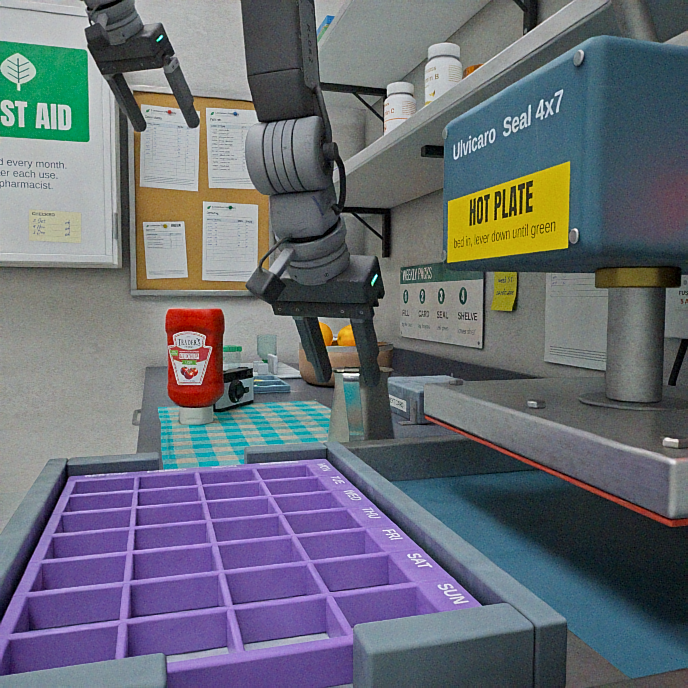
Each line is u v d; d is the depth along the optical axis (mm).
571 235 299
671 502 257
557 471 332
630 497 278
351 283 624
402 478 537
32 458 1664
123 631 227
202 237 1736
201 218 1732
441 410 461
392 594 262
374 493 377
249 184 1761
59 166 1470
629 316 382
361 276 623
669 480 258
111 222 1505
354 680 215
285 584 284
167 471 438
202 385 916
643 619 306
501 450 384
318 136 560
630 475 278
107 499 389
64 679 185
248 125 1751
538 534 416
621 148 291
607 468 292
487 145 375
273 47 546
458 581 273
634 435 301
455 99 775
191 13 1706
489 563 267
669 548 393
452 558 278
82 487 416
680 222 302
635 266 373
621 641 286
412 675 205
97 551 325
